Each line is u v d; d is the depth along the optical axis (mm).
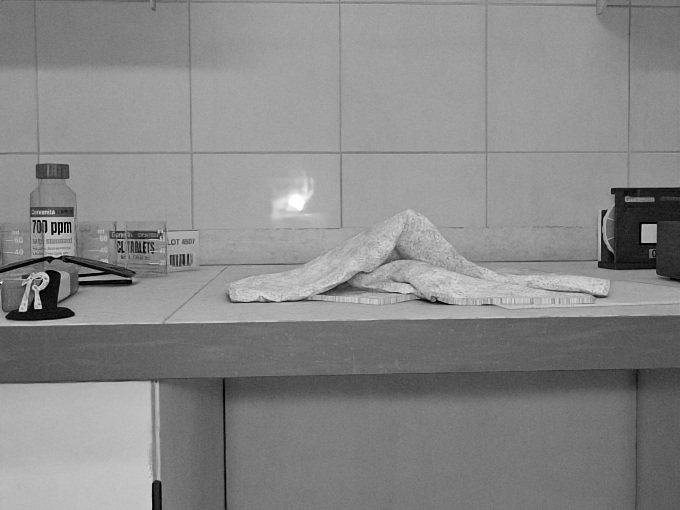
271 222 1140
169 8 1117
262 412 1120
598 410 1153
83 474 543
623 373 1153
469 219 1159
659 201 976
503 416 1144
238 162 1133
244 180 1135
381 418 1132
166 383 598
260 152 1135
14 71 1107
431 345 529
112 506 545
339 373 526
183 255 1004
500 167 1159
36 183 1116
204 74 1124
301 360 524
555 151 1164
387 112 1144
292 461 1126
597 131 1166
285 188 1139
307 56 1133
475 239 1148
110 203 1124
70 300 662
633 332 538
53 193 1118
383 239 654
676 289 702
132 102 1119
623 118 1168
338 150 1142
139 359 517
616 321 537
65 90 1113
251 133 1133
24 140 1112
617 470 1159
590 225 1172
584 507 1158
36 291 545
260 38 1127
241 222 1137
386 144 1146
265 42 1128
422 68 1145
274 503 1127
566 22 1156
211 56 1124
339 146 1142
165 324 517
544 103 1159
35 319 532
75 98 1114
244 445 1121
